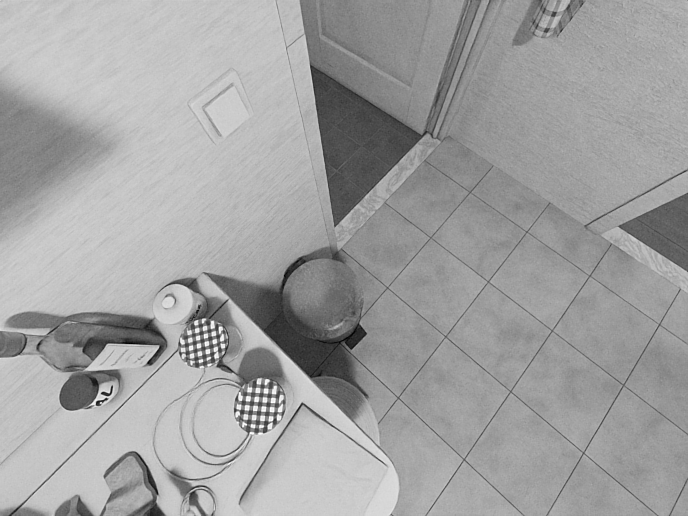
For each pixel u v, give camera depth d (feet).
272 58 1.480
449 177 5.208
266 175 2.062
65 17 0.854
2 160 0.951
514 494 3.809
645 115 3.283
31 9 0.798
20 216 1.090
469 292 4.597
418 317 4.502
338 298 3.248
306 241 3.463
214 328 1.768
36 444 1.909
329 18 4.830
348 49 5.094
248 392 1.658
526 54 3.641
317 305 3.226
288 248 3.191
